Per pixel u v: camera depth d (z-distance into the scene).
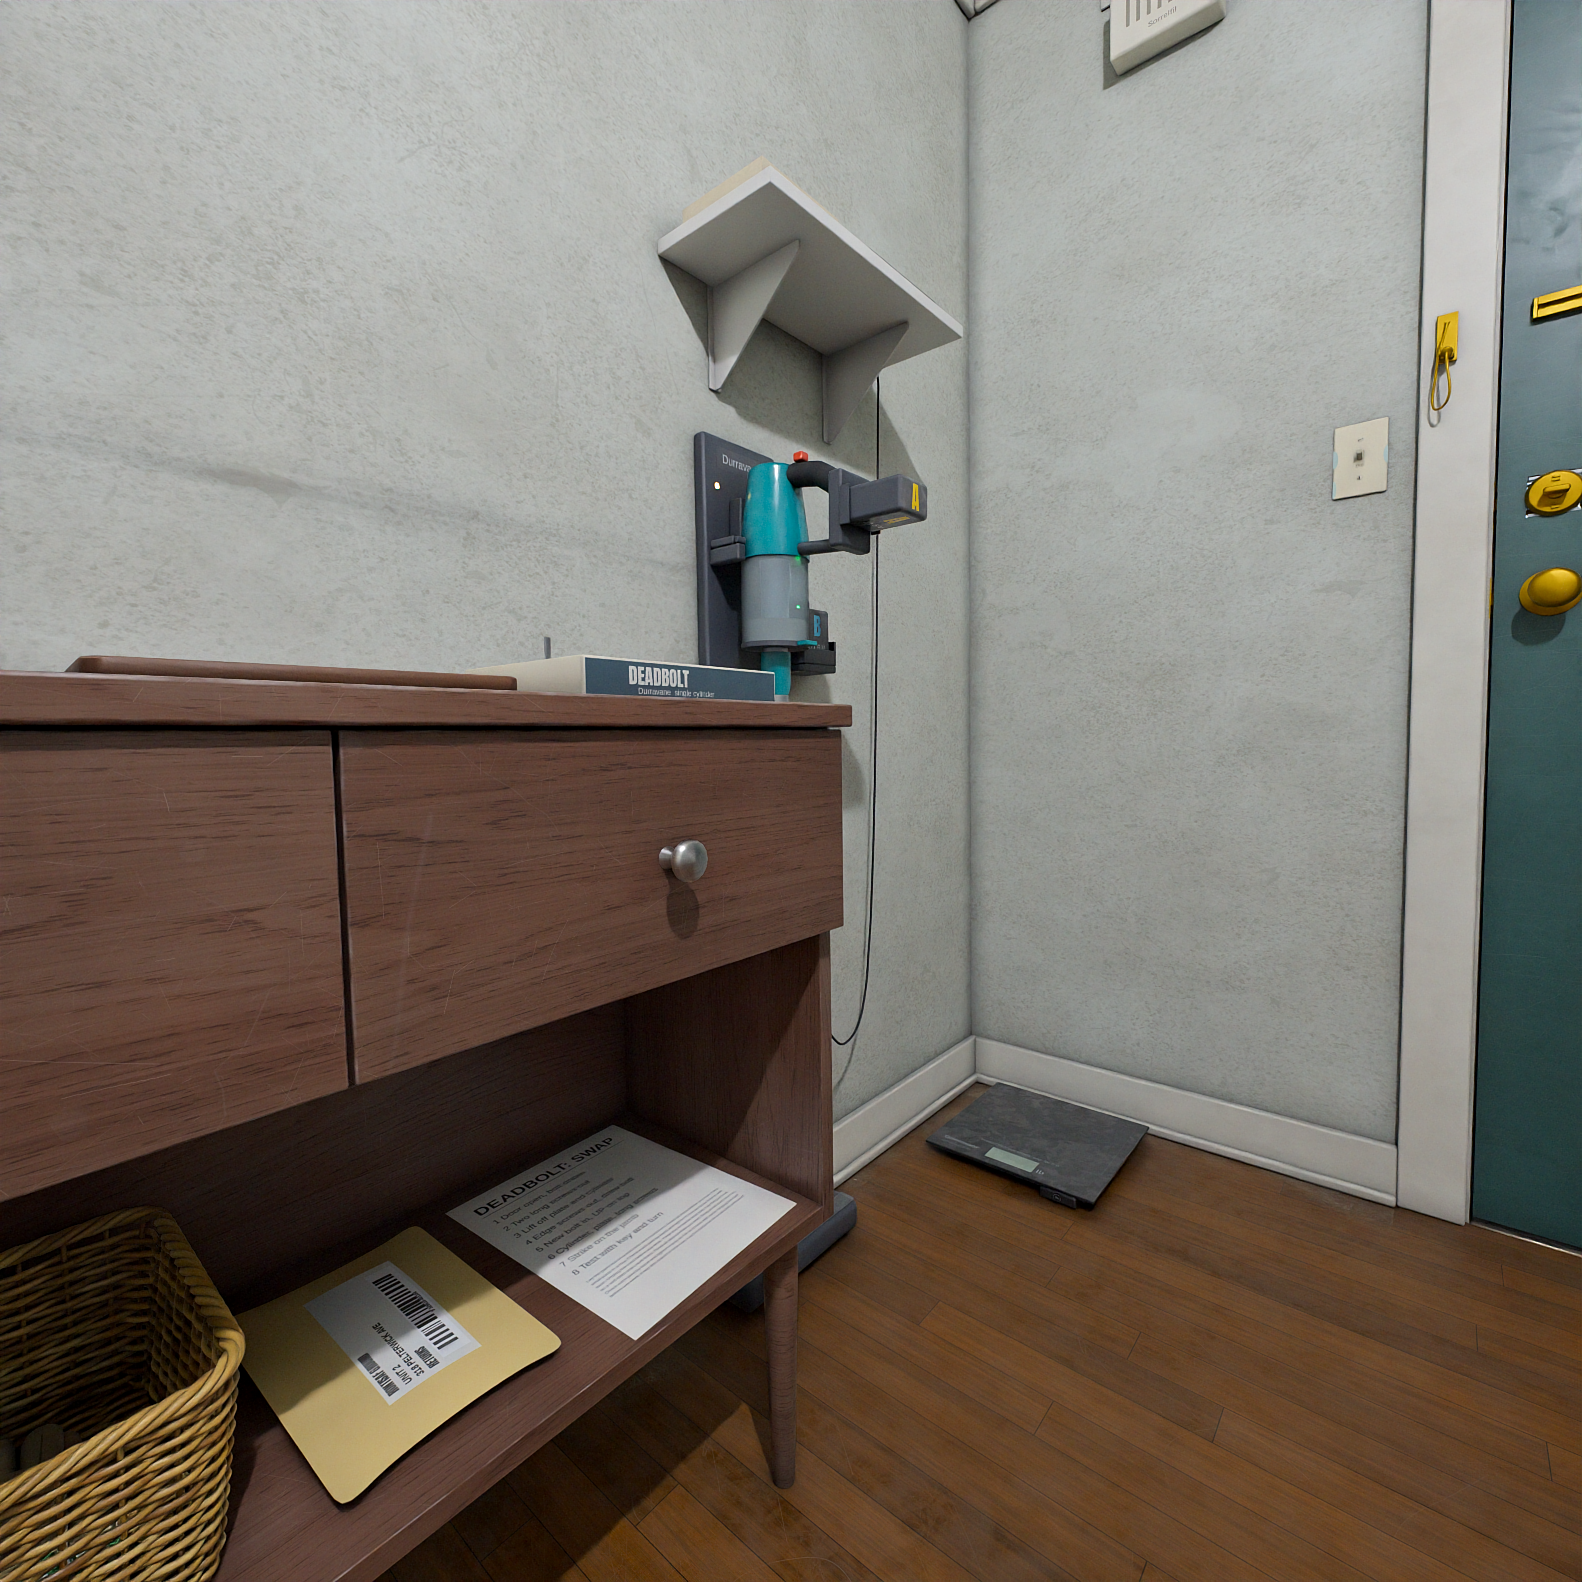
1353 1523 0.742
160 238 0.618
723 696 0.713
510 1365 0.564
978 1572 0.703
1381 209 1.194
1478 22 1.100
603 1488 0.788
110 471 0.599
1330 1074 1.296
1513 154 1.098
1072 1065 1.568
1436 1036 1.189
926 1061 1.583
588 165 0.920
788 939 0.690
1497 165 1.095
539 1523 0.754
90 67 0.584
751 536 1.027
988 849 1.681
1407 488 1.191
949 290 1.579
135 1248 0.609
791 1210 0.763
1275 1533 0.733
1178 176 1.373
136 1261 0.610
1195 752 1.404
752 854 0.651
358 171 0.728
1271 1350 0.950
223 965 0.369
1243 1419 0.856
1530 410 1.100
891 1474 0.798
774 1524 0.749
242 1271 0.664
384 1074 0.427
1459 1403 0.872
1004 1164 1.324
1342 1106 1.287
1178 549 1.405
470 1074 0.817
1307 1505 0.760
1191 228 1.364
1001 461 1.616
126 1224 0.563
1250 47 1.293
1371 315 1.208
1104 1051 1.540
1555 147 1.070
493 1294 0.639
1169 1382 0.906
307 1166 0.701
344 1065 0.411
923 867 1.555
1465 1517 0.746
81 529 0.587
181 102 0.626
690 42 1.036
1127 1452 0.819
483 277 0.824
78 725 0.334
